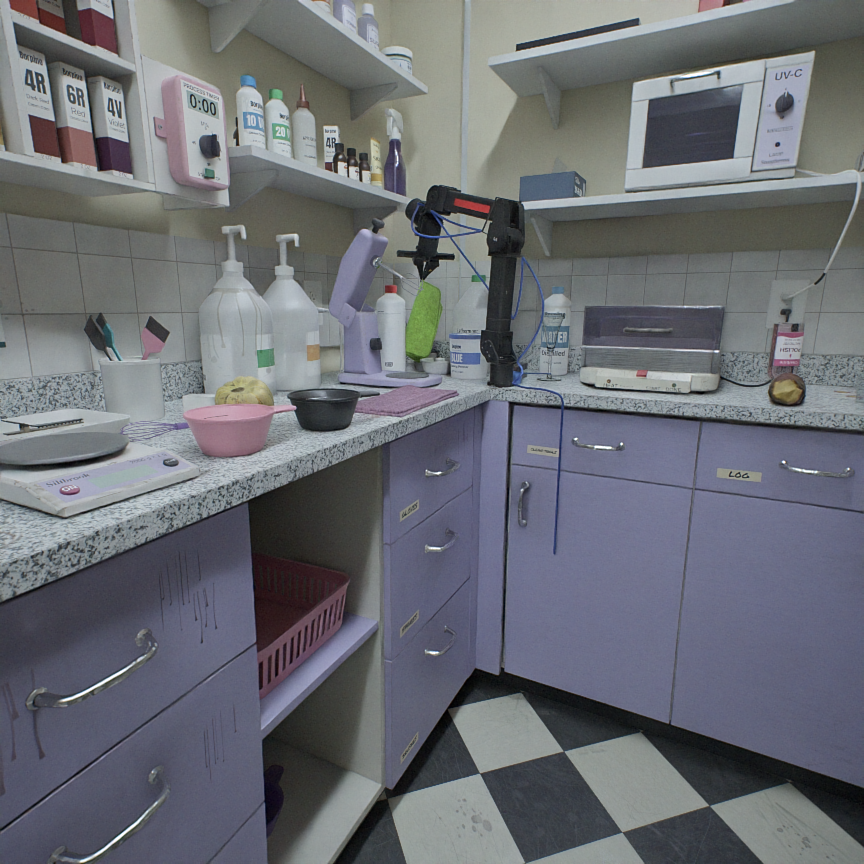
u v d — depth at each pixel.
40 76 0.861
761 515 1.285
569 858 1.225
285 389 1.404
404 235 2.033
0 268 0.964
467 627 1.592
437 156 1.924
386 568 1.158
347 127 1.759
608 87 1.659
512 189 1.833
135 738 0.655
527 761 1.469
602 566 1.472
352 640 1.113
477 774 1.428
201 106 1.035
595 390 1.454
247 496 0.737
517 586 1.593
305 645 1.090
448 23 1.827
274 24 1.345
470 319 1.746
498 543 1.573
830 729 1.310
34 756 0.557
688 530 1.361
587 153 1.715
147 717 0.666
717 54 1.481
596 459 1.425
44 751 0.565
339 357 1.841
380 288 2.000
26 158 0.835
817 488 1.228
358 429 0.999
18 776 0.547
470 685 1.749
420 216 1.586
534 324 1.874
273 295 1.382
